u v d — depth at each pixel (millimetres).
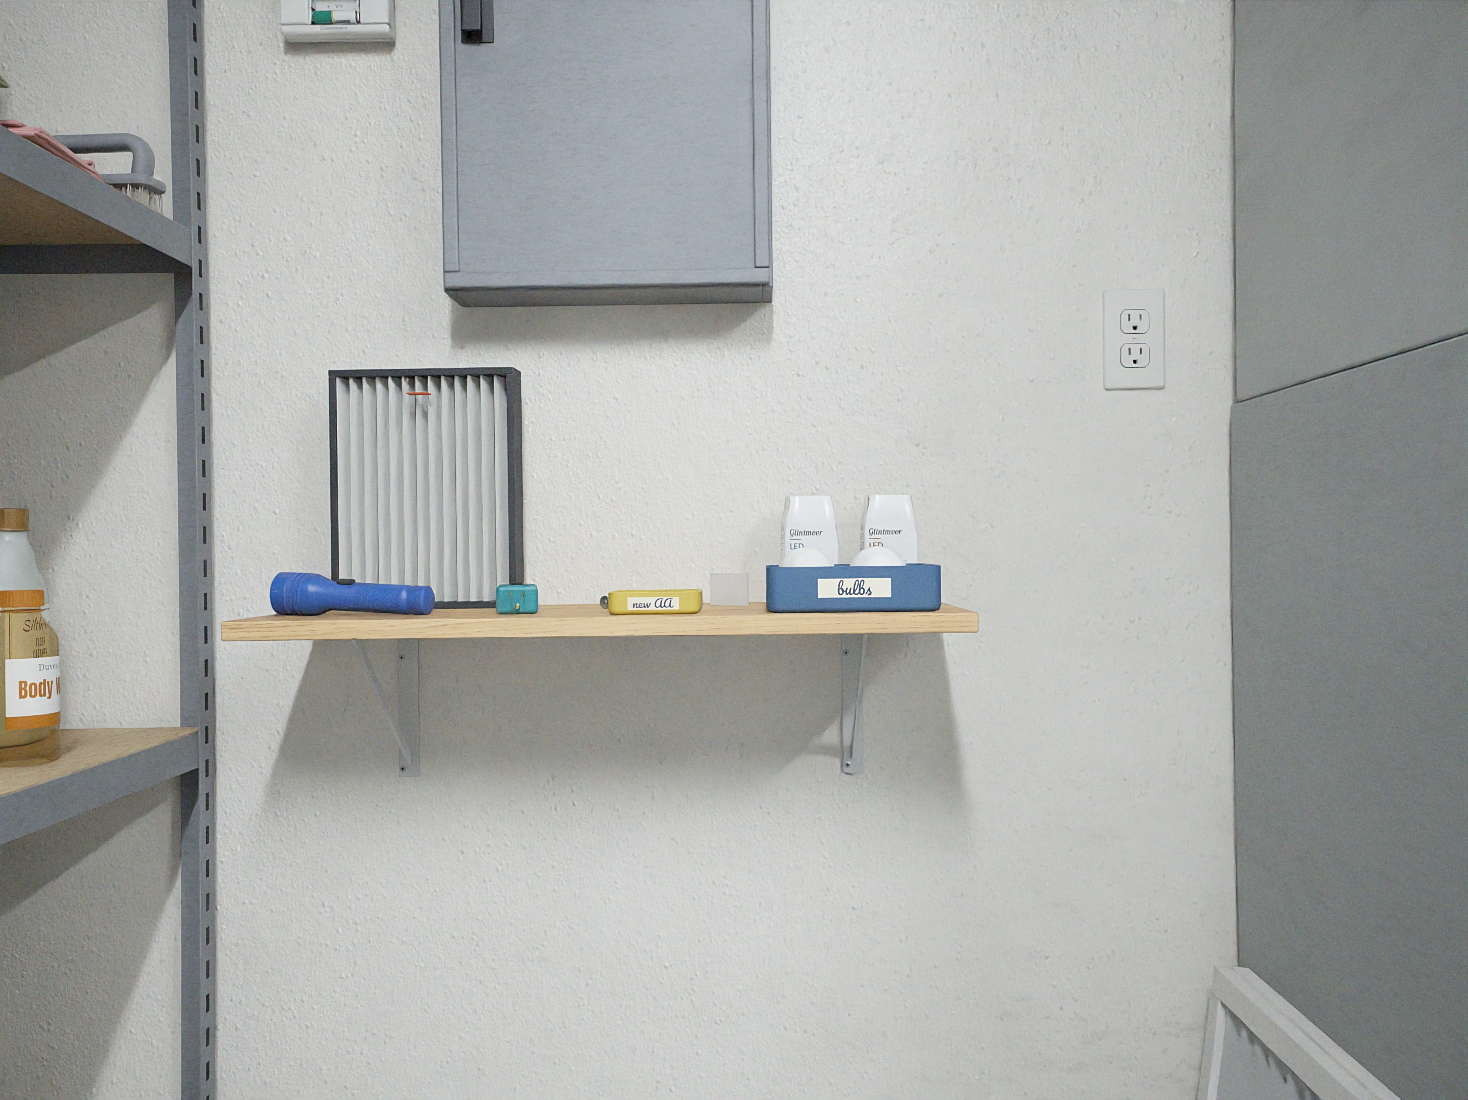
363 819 1576
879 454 1562
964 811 1559
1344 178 1230
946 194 1560
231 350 1579
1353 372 1213
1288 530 1363
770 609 1295
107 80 1582
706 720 1566
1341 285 1236
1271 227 1401
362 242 1575
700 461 1566
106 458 1582
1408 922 1127
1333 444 1256
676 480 1567
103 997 1583
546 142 1470
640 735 1568
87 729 1543
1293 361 1346
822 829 1563
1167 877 1554
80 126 1583
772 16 1564
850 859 1563
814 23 1563
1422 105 1089
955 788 1560
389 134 1575
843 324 1562
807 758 1564
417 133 1574
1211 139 1553
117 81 1582
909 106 1561
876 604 1287
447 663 1573
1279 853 1401
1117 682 1555
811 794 1564
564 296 1509
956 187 1559
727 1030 1566
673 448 1567
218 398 1579
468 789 1573
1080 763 1556
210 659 1547
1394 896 1151
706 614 1288
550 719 1571
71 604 1583
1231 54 1552
